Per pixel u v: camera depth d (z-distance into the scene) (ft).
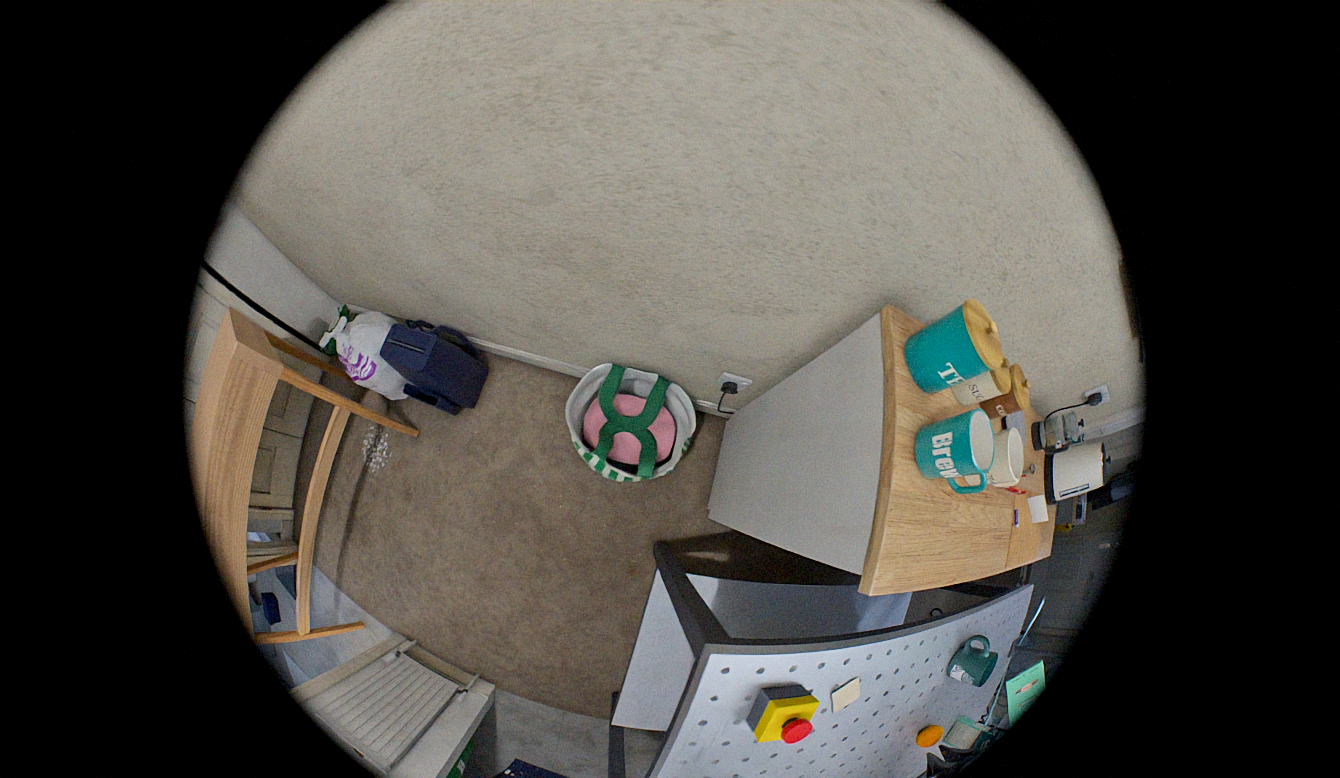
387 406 3.489
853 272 1.264
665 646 2.526
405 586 2.807
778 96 0.622
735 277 1.594
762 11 0.342
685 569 3.490
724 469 3.467
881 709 0.814
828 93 0.545
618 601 3.274
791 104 0.635
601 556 3.420
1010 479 0.781
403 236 1.654
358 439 3.257
